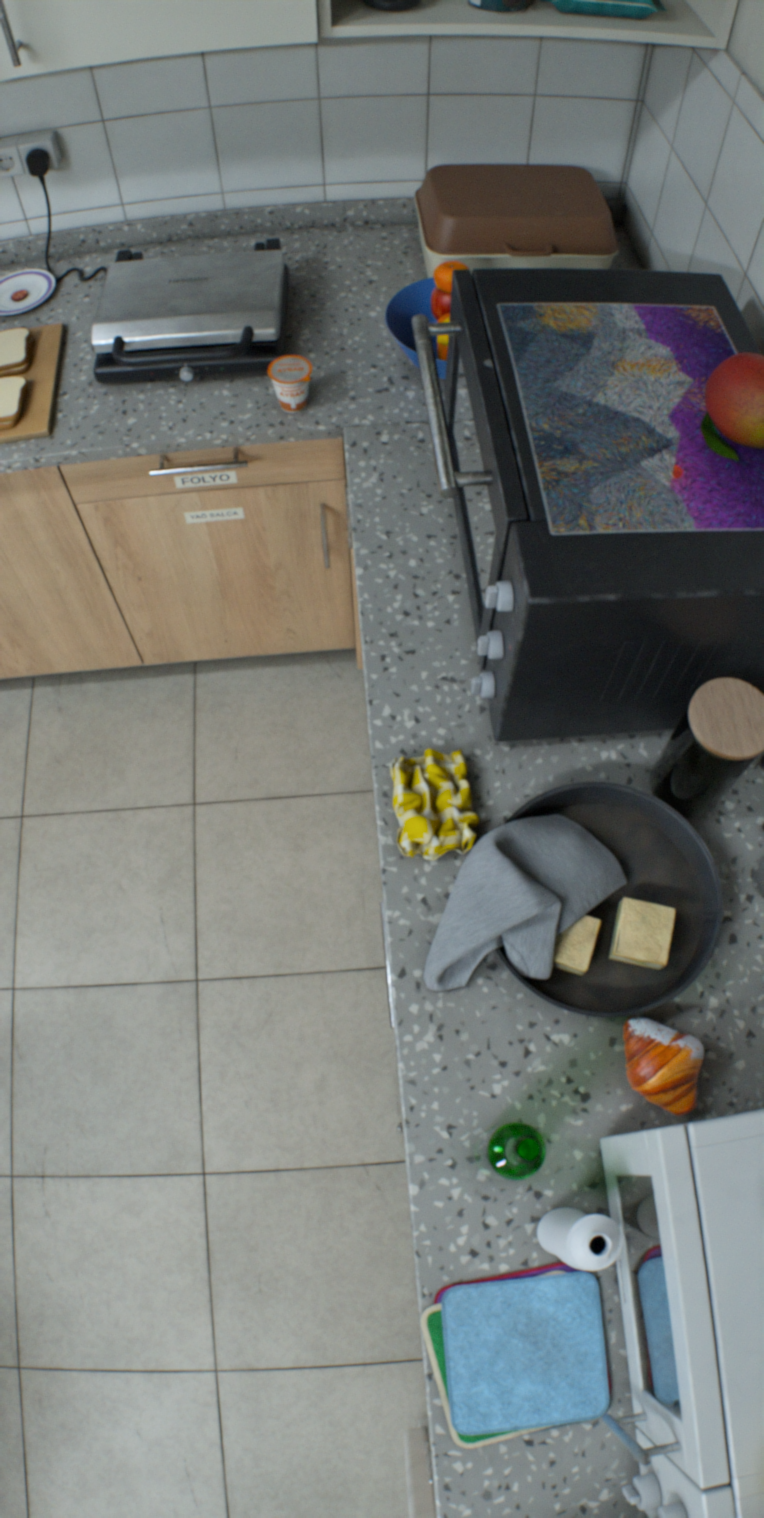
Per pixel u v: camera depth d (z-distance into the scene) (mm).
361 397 1520
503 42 1374
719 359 1087
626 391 1057
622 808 1211
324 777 2216
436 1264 986
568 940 1108
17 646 2074
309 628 2124
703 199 1331
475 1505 867
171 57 1356
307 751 2244
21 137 1452
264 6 1046
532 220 1494
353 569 1835
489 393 1056
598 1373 922
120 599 1951
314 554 1873
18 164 1475
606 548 958
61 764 2233
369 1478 1584
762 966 1124
